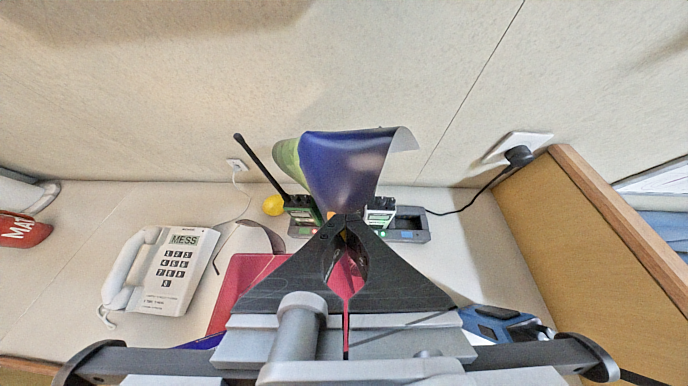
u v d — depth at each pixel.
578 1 0.139
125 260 0.288
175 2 0.153
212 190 0.468
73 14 0.160
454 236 0.374
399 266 0.071
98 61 0.201
